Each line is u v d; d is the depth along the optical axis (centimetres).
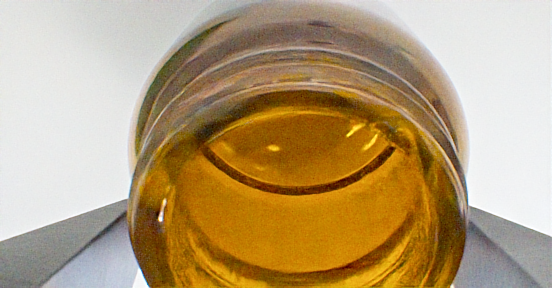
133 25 19.9
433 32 19.9
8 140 20.5
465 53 20.0
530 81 20.2
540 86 20.2
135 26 19.9
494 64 20.1
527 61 20.1
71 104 20.3
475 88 20.2
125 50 20.0
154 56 20.0
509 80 20.2
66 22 19.9
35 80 20.2
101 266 12.6
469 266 13.4
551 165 20.6
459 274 14.0
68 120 20.4
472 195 20.8
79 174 20.7
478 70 20.1
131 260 14.1
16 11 19.8
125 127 20.4
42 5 19.8
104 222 12.9
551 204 20.9
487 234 12.6
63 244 11.8
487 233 12.6
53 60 20.1
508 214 20.9
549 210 20.9
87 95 20.3
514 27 19.9
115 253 13.2
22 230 21.0
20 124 20.4
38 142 20.5
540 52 20.0
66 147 20.6
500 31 19.9
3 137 20.5
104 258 12.7
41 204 20.9
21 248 11.6
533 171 20.7
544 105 20.3
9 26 19.9
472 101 20.3
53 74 20.1
